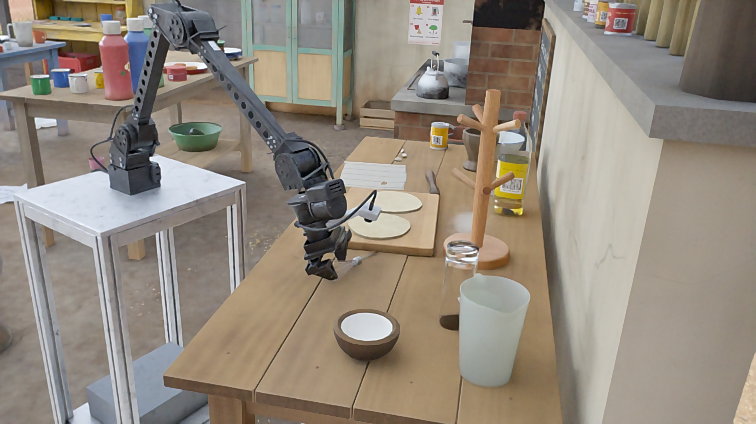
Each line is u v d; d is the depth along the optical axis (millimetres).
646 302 746
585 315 1028
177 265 3134
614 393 799
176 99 3388
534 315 1208
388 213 1600
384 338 1013
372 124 5746
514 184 1632
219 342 1084
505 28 3317
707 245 707
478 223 1401
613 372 788
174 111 4428
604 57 1009
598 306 928
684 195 693
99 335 2546
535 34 3297
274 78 5665
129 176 1618
